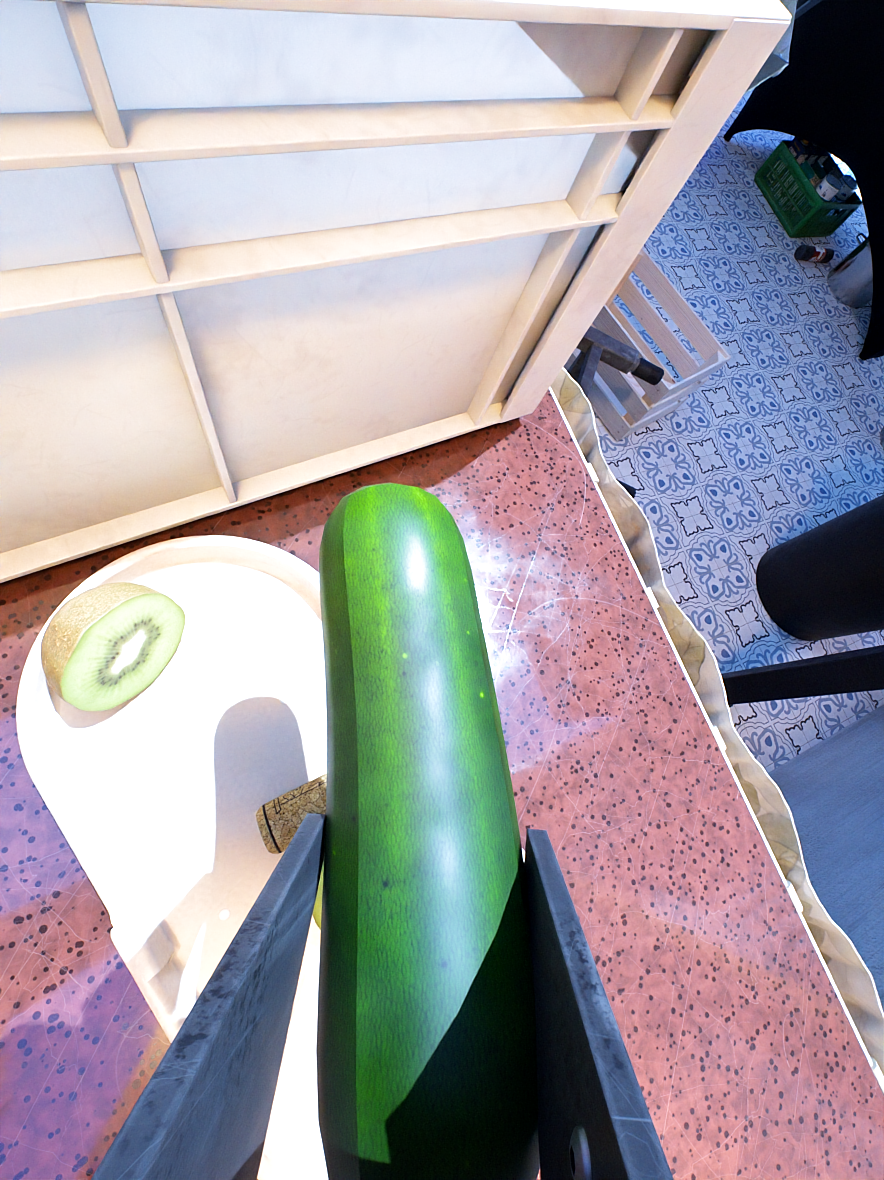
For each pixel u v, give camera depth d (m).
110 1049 0.206
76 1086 0.201
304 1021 0.216
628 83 0.166
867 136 1.962
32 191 0.120
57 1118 0.196
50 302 0.133
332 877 0.099
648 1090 0.254
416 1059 0.080
